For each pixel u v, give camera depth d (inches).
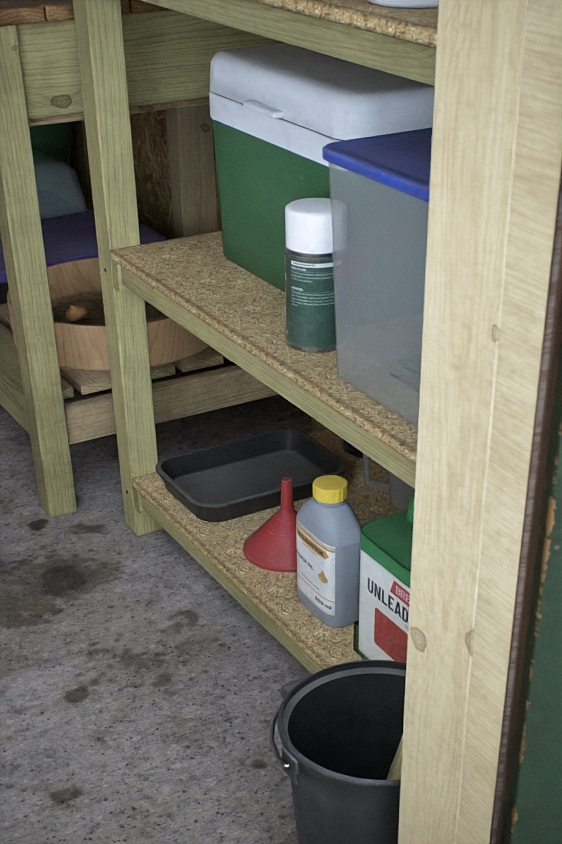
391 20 40.01
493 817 36.20
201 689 63.84
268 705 62.70
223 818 55.89
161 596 71.16
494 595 32.67
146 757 59.42
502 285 28.65
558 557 29.89
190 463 74.27
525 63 25.85
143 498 74.20
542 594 30.46
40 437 75.58
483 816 36.60
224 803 56.71
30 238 69.25
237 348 57.19
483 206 28.38
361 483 73.66
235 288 61.48
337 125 52.26
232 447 75.30
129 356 70.43
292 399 54.00
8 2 64.62
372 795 43.62
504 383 29.64
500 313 29.03
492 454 30.90
